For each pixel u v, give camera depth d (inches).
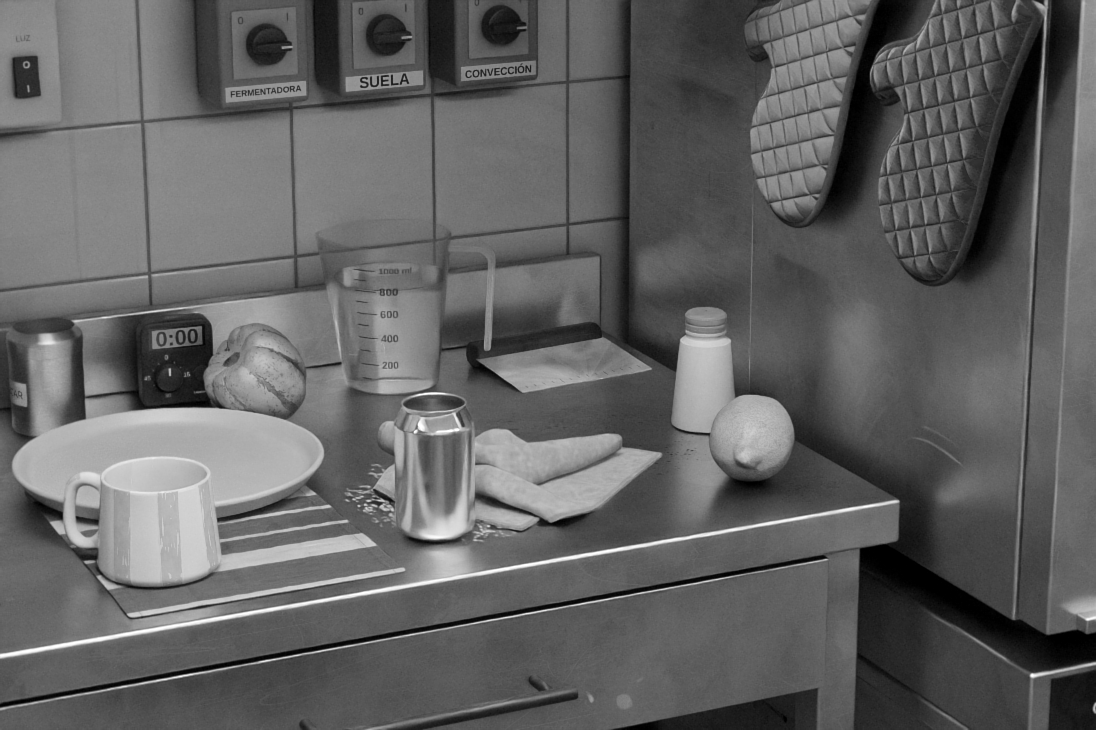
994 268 86.23
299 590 83.78
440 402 88.40
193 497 83.50
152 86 101.30
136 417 97.70
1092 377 84.33
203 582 84.28
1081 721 88.68
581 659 88.07
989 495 88.16
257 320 104.71
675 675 89.85
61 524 89.32
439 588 84.78
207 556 84.25
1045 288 83.95
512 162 108.62
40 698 80.35
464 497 87.28
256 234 104.64
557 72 108.39
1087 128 81.68
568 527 89.08
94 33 99.76
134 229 102.49
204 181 103.15
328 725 84.65
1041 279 84.09
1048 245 83.52
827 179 93.24
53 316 102.01
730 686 90.94
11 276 100.87
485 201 108.55
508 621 86.48
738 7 99.10
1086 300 83.42
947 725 92.34
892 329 92.31
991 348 86.96
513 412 100.79
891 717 95.60
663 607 88.91
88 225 101.65
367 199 106.28
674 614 89.18
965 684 90.96
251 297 104.42
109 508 83.53
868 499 91.63
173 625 81.21
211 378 98.16
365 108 105.21
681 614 89.30
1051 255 83.44
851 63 90.64
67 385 97.70
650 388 103.60
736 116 100.29
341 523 89.34
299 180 104.82
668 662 89.59
